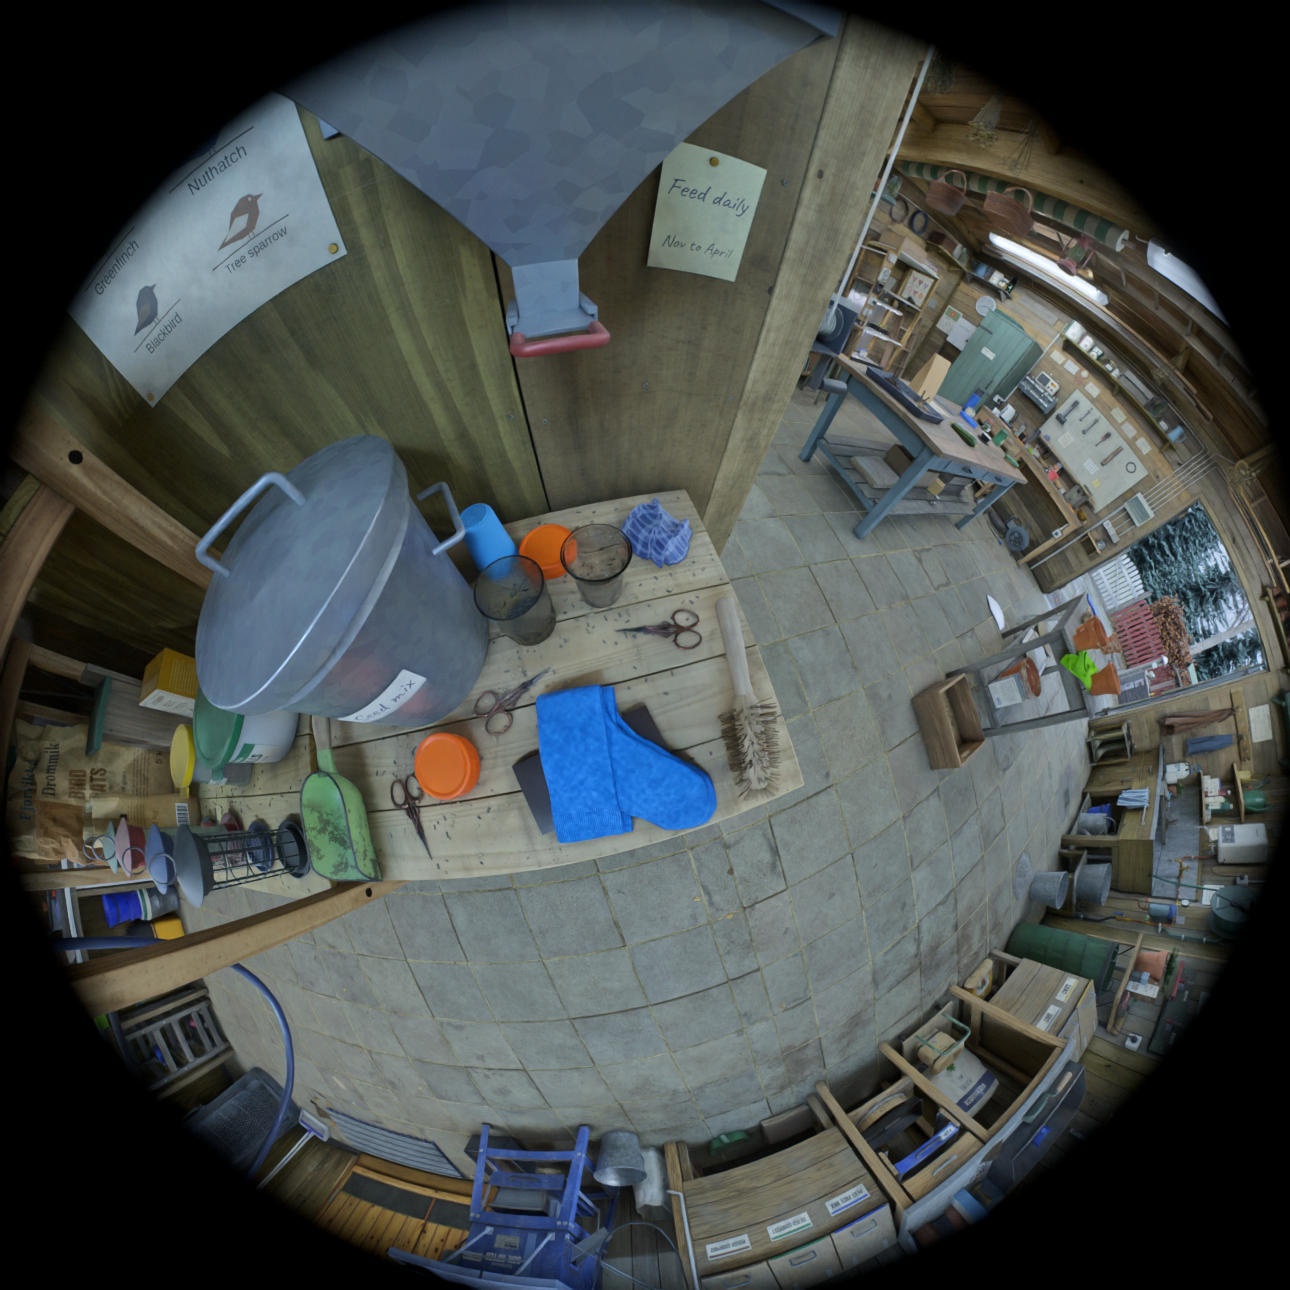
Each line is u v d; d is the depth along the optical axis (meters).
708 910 0.948
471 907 0.883
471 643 0.329
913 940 0.827
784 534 1.580
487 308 0.171
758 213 0.112
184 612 0.214
